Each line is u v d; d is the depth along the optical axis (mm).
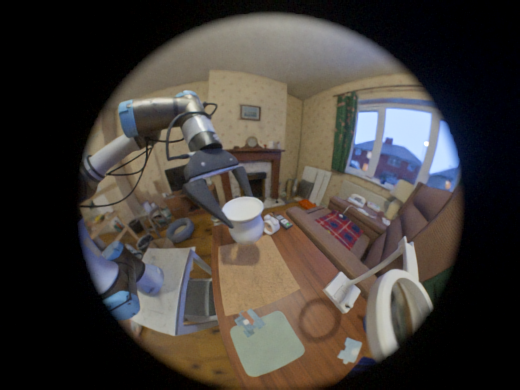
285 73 640
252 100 953
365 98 444
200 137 105
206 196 115
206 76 486
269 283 255
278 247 397
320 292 214
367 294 160
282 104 1138
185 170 95
